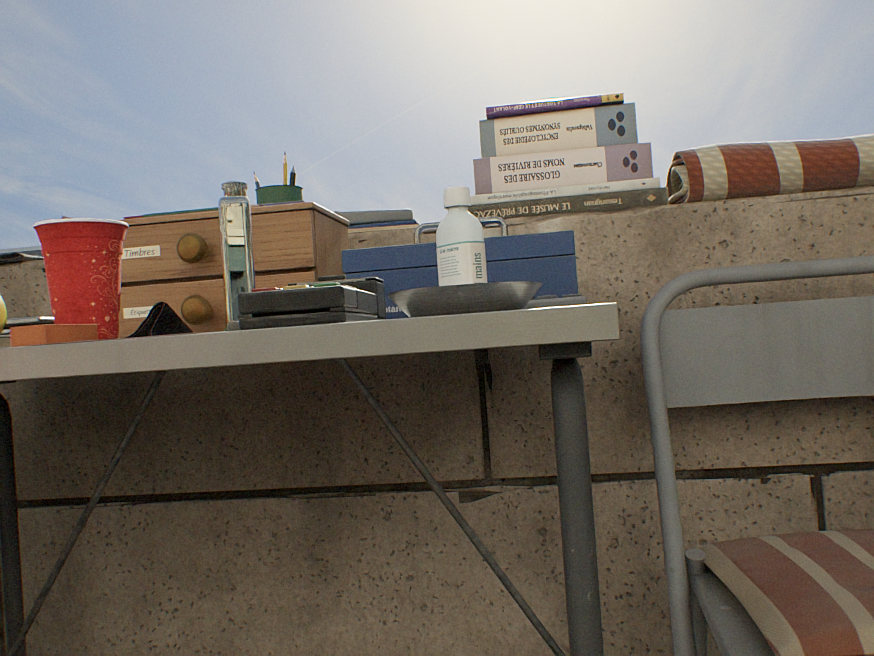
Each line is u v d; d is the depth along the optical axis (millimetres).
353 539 1180
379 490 1183
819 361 1015
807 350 1017
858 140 1114
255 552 1200
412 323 549
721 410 1109
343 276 716
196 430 1213
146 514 1223
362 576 1178
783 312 1021
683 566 877
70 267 722
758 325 1023
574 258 865
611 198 1176
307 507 1190
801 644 627
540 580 1142
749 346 1023
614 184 1182
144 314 969
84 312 727
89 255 726
